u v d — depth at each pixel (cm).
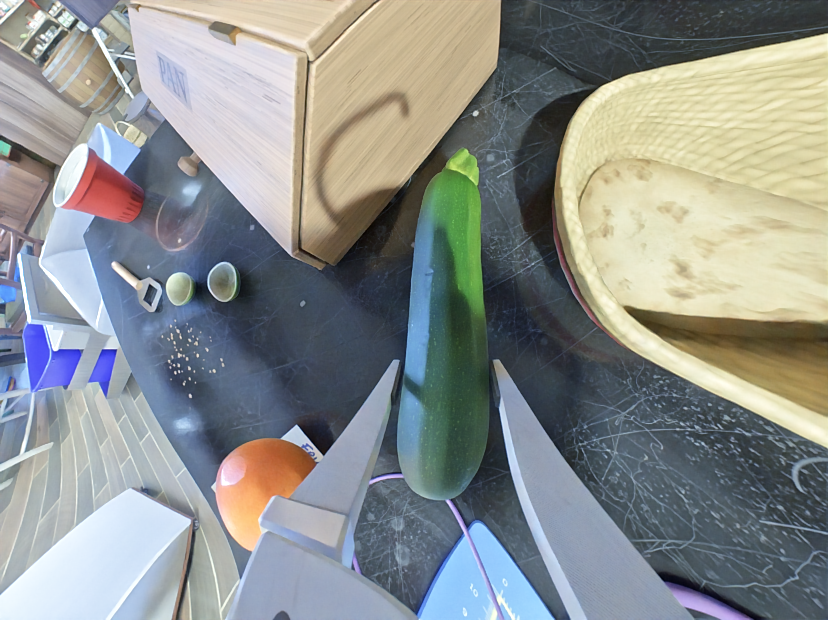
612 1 16.8
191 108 24.9
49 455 146.1
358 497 7.4
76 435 143.6
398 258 25.7
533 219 22.4
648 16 16.2
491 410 18.3
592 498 6.0
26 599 78.8
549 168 23.2
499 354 19.8
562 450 15.2
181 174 41.6
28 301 90.8
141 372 31.5
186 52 21.0
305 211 18.7
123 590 74.8
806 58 13.3
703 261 15.3
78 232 101.8
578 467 14.6
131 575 77.3
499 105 27.2
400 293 24.5
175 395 28.6
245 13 14.9
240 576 19.0
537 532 5.9
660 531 13.2
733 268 14.8
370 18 13.2
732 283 14.6
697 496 13.2
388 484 18.5
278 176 17.2
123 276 37.2
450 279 14.1
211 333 29.9
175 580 86.2
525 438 8.0
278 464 16.3
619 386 15.3
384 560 16.3
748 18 14.7
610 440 14.5
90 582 77.9
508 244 22.5
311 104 14.0
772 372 12.9
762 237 15.0
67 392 161.2
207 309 31.2
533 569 14.0
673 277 15.5
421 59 18.0
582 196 20.4
